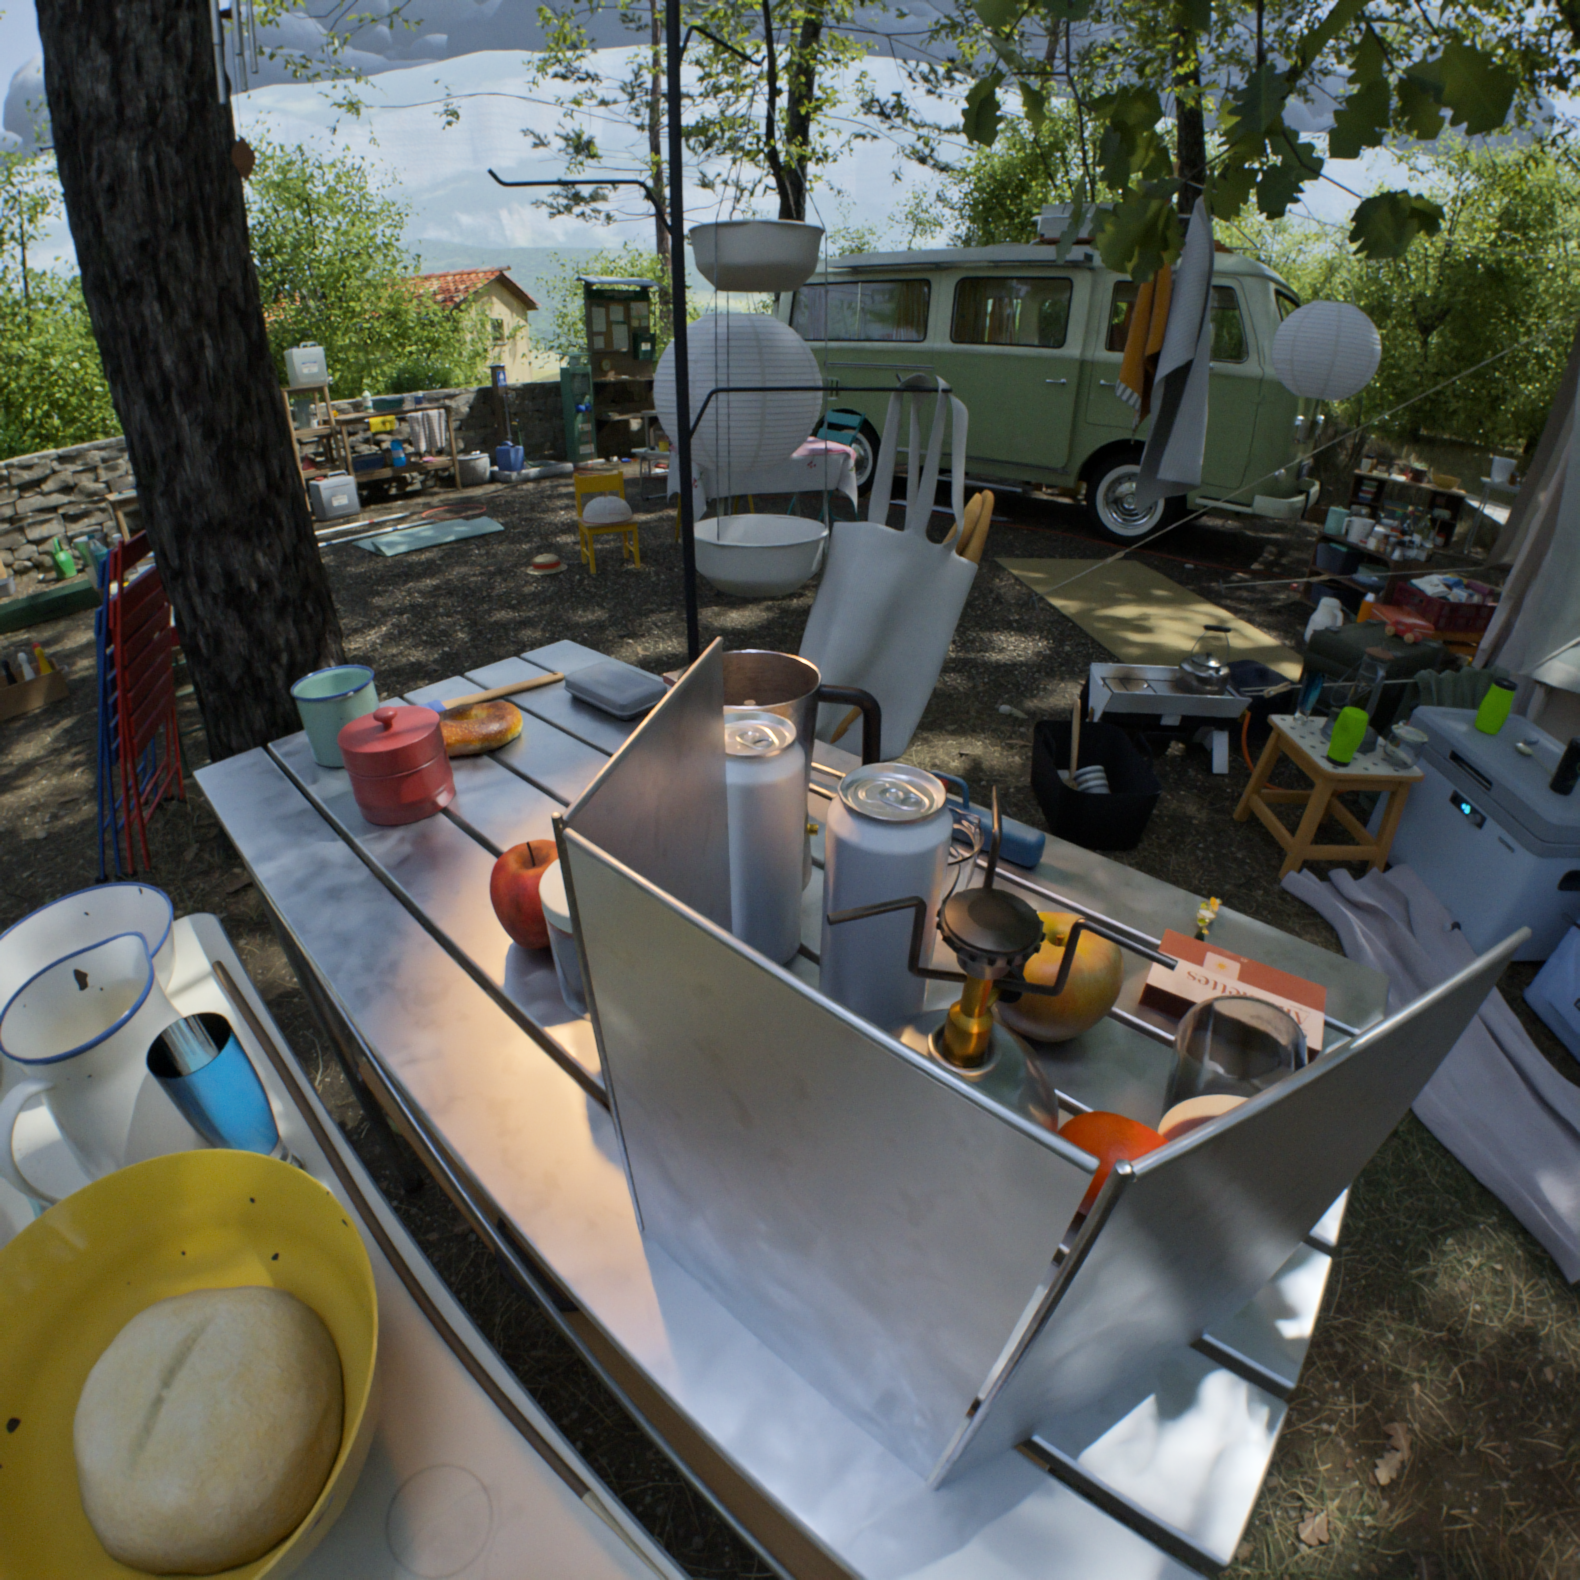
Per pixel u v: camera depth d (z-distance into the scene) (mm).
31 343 5366
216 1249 363
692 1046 219
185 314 1288
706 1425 268
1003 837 594
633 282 7815
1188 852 1928
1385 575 3486
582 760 745
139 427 1352
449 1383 351
